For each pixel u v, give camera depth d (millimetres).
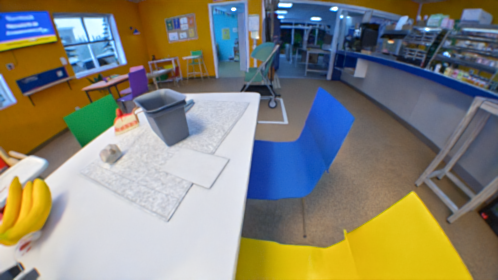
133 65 3690
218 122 574
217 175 353
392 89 2160
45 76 1604
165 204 284
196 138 487
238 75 4774
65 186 299
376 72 2551
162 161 395
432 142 1430
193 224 256
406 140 1635
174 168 370
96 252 188
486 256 448
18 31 1034
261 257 428
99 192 298
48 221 210
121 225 239
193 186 331
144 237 226
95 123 721
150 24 3702
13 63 1098
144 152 428
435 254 132
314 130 721
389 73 2197
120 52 3250
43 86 1575
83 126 648
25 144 1382
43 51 1495
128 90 2388
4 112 1071
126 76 2026
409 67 1513
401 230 198
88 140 671
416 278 143
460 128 679
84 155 417
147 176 347
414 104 1720
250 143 464
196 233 242
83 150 442
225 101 759
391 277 183
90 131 687
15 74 1155
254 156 848
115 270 172
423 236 158
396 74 2034
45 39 1449
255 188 662
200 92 3366
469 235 596
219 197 307
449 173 949
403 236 191
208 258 207
